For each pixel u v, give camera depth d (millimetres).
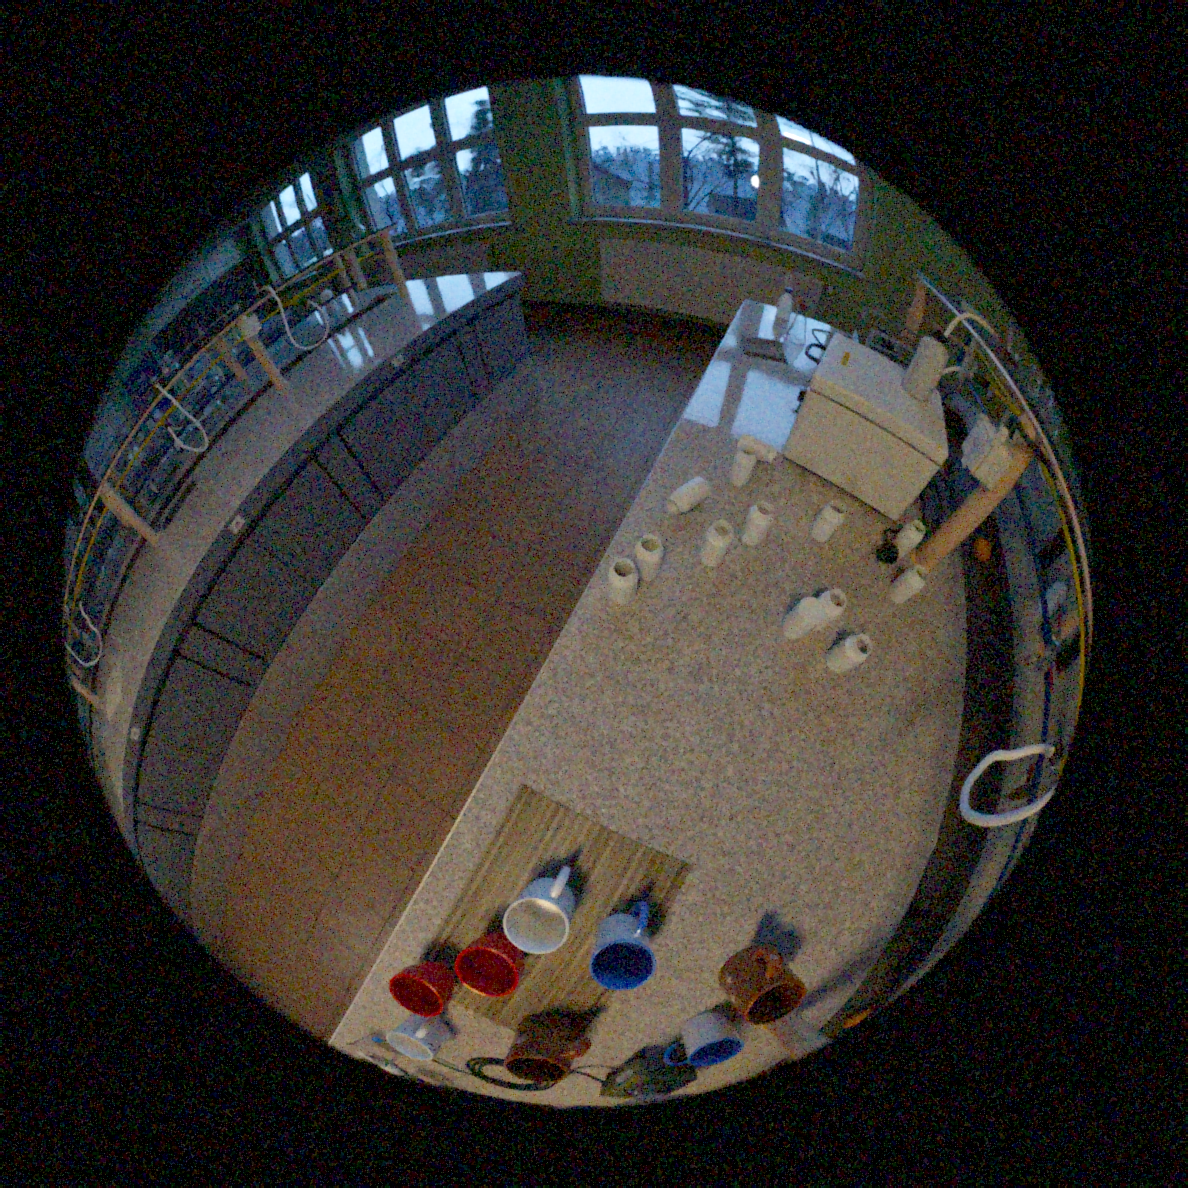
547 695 571
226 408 1379
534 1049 229
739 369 943
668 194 1803
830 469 684
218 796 1021
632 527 701
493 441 2121
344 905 1049
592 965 312
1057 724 328
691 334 2673
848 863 392
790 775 475
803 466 747
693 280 2202
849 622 573
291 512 1135
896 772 443
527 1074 193
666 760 510
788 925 363
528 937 355
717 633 592
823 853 409
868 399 517
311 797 1279
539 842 467
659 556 587
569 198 1973
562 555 1731
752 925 375
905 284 1325
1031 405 204
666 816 472
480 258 2678
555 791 503
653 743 523
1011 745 400
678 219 1985
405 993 294
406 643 1593
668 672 570
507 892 433
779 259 1791
